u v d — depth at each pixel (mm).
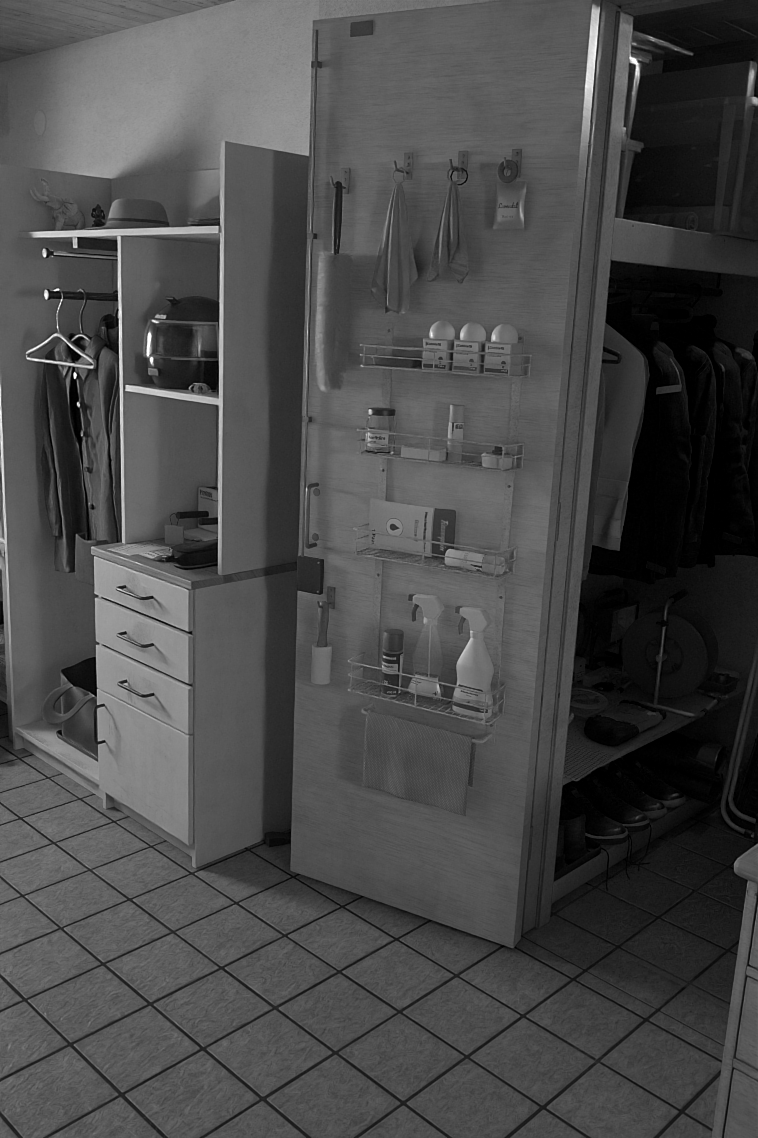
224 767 3037
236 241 2706
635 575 2968
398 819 2805
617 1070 2297
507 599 2526
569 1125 2136
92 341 3245
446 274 2447
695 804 3492
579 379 2460
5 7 3230
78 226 3401
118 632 3115
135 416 3151
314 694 2865
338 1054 2308
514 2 2254
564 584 2588
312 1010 2447
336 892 2943
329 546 2751
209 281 3244
